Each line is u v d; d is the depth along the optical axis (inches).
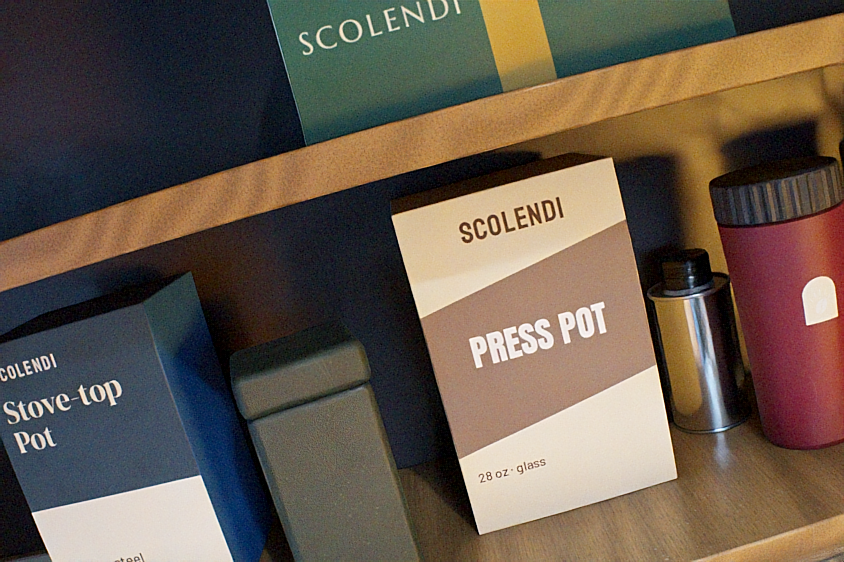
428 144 14.90
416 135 14.87
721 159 24.09
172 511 19.79
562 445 20.06
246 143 24.02
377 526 18.29
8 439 19.46
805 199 17.81
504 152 24.08
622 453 20.16
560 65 16.56
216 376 22.78
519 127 14.84
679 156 24.08
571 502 20.36
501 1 16.24
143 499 19.72
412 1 16.15
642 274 24.82
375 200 24.37
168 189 15.08
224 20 23.28
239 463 22.67
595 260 19.19
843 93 23.65
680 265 21.67
